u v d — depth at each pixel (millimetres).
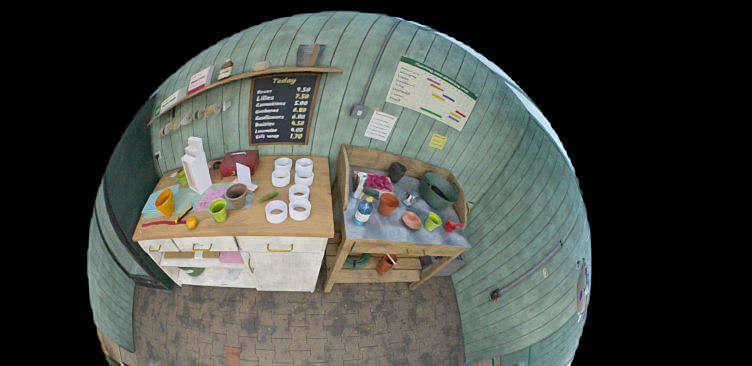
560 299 535
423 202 1256
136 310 1111
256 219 887
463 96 637
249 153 984
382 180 1194
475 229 1697
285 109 827
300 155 1169
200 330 1337
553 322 576
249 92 657
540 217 809
